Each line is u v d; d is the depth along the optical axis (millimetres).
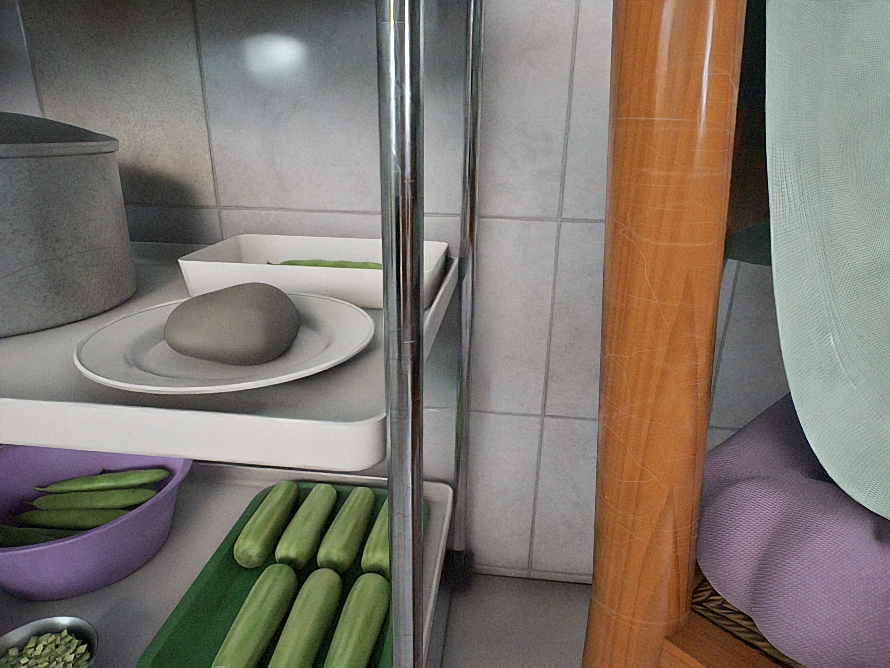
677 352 177
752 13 284
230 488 764
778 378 671
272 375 345
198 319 372
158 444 291
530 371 704
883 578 170
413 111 223
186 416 283
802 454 224
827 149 290
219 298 391
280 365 387
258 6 594
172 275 625
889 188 319
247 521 669
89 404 289
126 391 357
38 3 618
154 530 617
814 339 207
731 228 232
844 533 179
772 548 189
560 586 804
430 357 713
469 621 744
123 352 382
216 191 670
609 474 201
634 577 203
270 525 635
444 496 746
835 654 178
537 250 651
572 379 701
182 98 636
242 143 646
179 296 551
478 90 563
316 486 708
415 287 248
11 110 663
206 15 603
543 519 778
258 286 413
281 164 649
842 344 222
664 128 159
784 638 186
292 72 613
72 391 355
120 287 515
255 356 367
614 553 206
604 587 215
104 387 361
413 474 281
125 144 661
